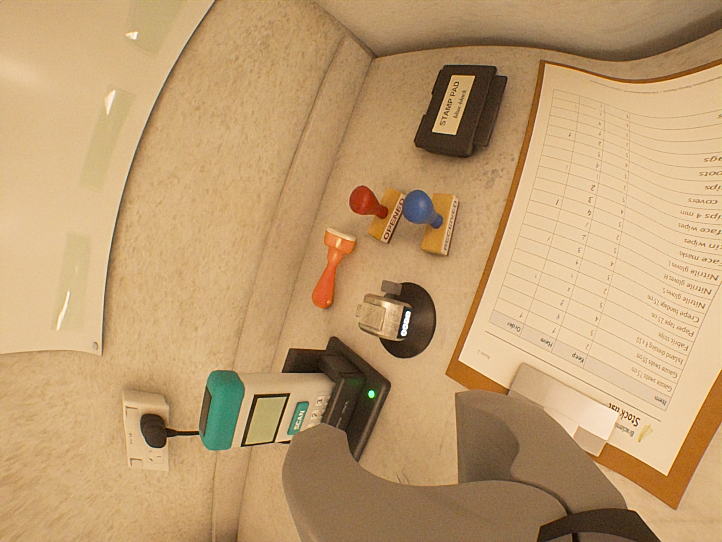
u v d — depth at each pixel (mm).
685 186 158
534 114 264
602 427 180
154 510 346
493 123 276
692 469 137
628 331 185
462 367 275
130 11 193
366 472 83
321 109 406
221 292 393
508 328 254
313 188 435
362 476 81
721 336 138
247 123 355
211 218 358
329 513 67
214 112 320
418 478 282
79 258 221
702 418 138
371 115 416
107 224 246
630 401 171
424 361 304
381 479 78
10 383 210
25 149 176
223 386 220
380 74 421
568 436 76
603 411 185
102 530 295
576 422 195
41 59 173
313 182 432
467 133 291
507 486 65
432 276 315
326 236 370
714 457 136
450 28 333
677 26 180
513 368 245
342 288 393
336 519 64
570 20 206
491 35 311
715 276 143
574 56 235
